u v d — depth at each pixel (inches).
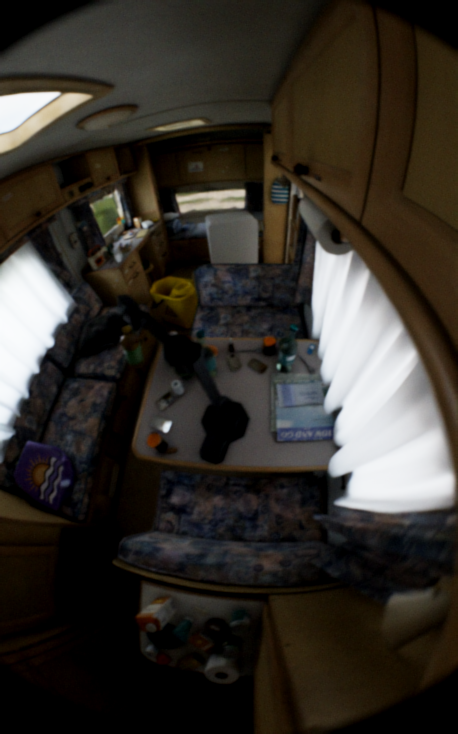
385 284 6.30
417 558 7.06
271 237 93.57
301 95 9.75
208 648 10.96
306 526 33.25
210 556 22.82
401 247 5.15
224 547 26.89
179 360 24.48
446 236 3.13
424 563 6.51
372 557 13.13
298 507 35.91
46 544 22.32
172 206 111.65
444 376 3.68
